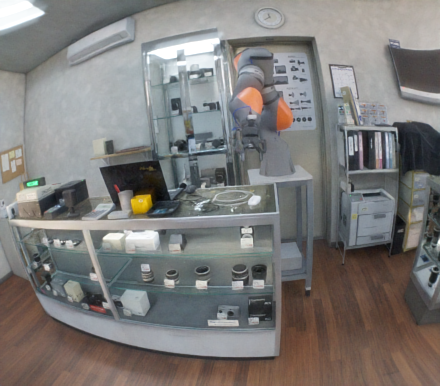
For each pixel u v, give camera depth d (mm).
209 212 1162
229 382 1191
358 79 2058
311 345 1389
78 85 2442
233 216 1090
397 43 1727
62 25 1670
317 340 1419
